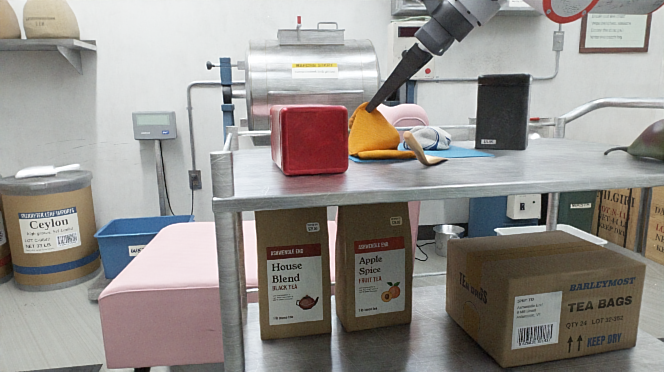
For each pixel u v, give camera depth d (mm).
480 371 699
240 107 2610
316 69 1983
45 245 2189
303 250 783
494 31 2715
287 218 785
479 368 706
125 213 2642
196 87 2558
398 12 2513
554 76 2799
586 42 2793
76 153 2543
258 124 2017
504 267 719
